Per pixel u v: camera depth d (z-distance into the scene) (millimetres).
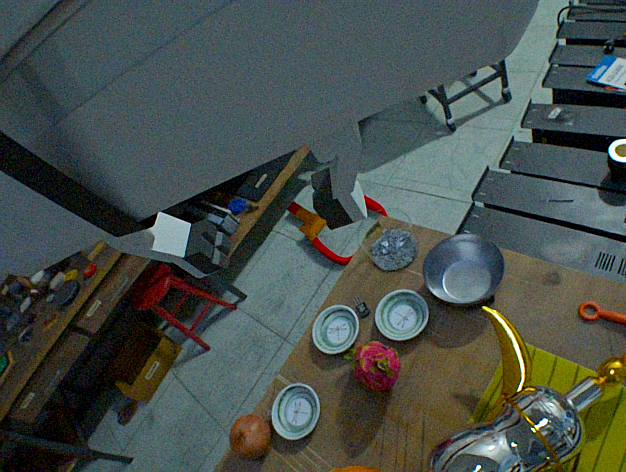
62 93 81
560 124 1150
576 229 970
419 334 628
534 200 1051
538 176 1092
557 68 1288
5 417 1602
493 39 74
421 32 73
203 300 2197
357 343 672
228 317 2025
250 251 2248
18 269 130
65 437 1900
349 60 78
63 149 90
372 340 642
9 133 87
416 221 1802
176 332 2151
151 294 1712
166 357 1981
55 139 88
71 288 1366
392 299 673
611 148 912
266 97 83
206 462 1589
